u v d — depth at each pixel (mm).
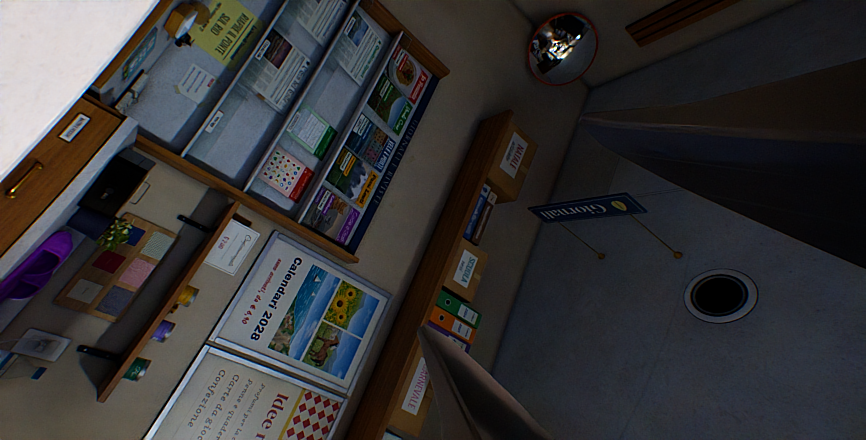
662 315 2246
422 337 123
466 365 121
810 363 1798
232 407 2054
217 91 2113
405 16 2739
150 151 1915
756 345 1930
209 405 2009
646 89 3166
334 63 2436
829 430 1687
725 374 1951
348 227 2385
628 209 2132
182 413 1958
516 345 2818
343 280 2371
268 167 2153
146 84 1942
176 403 1949
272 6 2287
